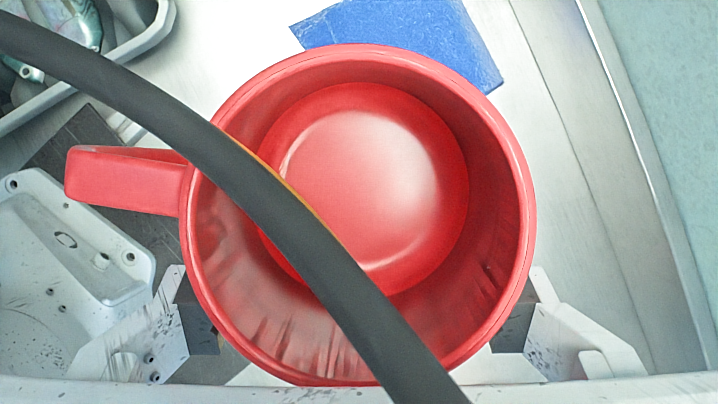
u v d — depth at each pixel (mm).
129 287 449
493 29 520
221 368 509
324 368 124
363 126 203
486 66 503
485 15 517
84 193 123
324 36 500
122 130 480
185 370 506
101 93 81
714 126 348
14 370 293
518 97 532
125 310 435
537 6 467
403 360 55
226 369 509
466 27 495
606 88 424
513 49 524
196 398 87
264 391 90
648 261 493
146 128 82
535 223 113
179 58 500
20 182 461
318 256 66
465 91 109
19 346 312
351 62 115
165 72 500
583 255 562
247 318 127
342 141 204
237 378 549
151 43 434
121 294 430
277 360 118
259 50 505
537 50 512
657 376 93
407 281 200
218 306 116
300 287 189
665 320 511
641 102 424
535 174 544
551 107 536
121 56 425
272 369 116
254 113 133
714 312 454
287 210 71
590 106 465
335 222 207
